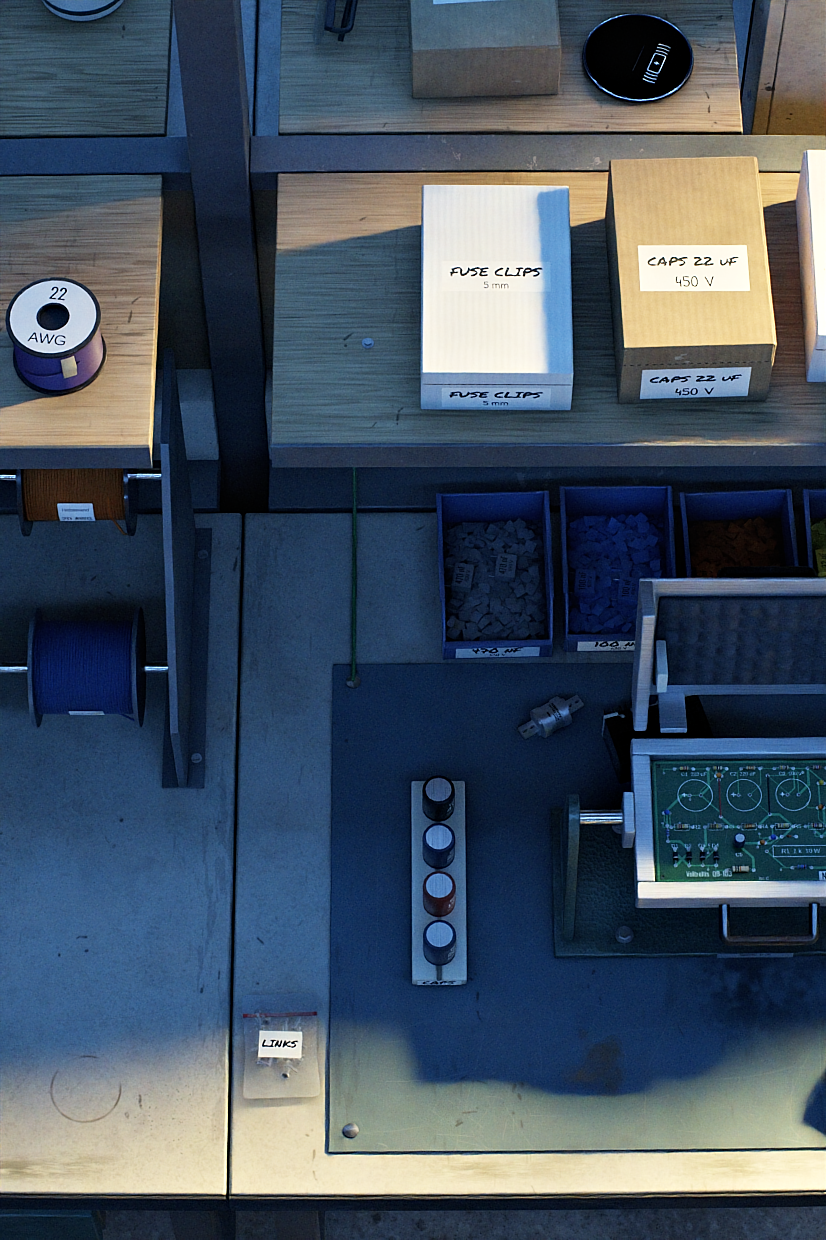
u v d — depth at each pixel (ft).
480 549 10.185
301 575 10.181
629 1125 9.302
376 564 10.199
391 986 9.513
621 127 9.149
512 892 9.654
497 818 9.770
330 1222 12.208
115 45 9.300
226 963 9.560
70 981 9.534
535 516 10.222
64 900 9.658
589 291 8.882
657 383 8.615
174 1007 9.494
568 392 8.615
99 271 8.922
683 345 8.451
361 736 9.903
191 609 10.055
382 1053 9.413
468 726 9.917
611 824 9.220
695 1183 9.227
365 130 9.148
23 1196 9.219
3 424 8.688
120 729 9.928
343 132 9.150
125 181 9.068
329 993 9.514
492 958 9.554
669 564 10.032
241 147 8.926
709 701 9.953
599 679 9.991
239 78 8.646
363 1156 9.273
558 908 9.600
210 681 10.005
